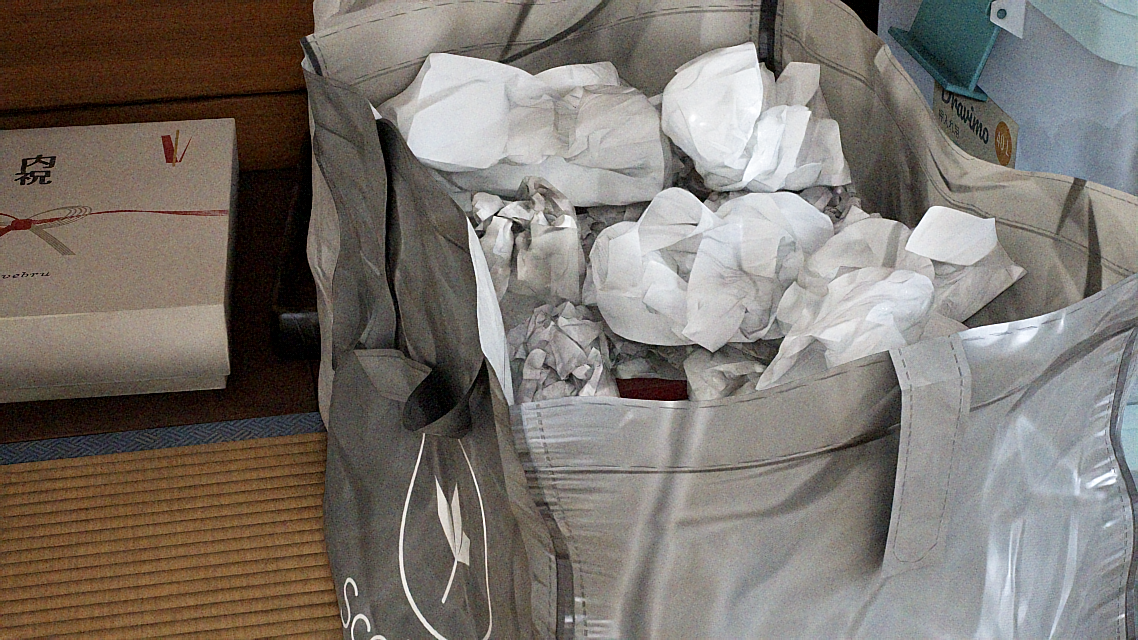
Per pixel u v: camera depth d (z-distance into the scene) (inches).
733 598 33.53
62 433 62.34
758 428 31.98
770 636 33.85
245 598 54.65
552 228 41.84
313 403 63.92
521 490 34.07
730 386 40.51
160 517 58.18
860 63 46.69
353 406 48.36
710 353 40.72
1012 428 34.00
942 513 33.03
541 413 31.96
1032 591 35.16
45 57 75.61
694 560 33.13
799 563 33.21
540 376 39.85
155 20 75.78
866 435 32.00
